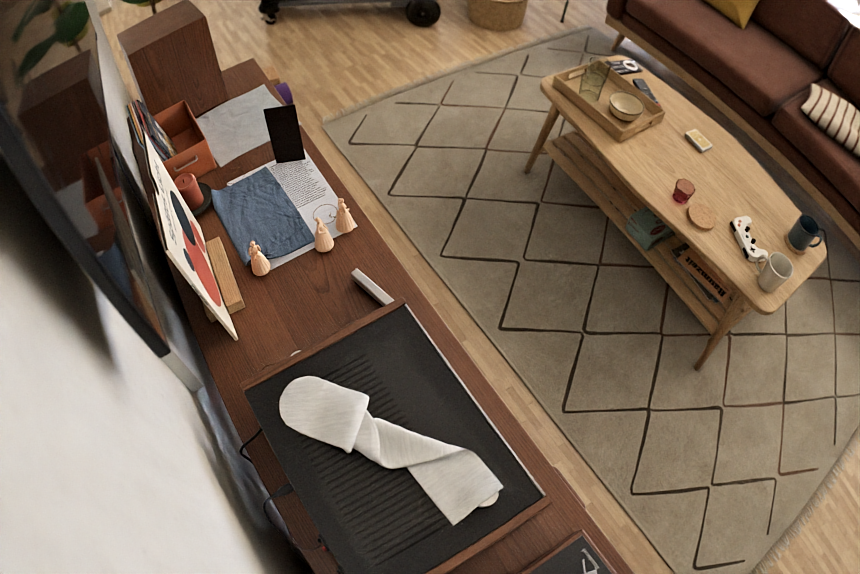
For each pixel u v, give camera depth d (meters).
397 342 0.881
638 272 1.860
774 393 1.596
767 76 1.951
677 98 1.788
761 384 1.617
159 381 0.775
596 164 1.919
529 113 2.305
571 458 1.504
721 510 1.384
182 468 0.644
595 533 0.823
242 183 1.229
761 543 1.308
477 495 0.730
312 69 2.476
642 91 1.764
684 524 1.369
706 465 1.469
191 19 1.157
